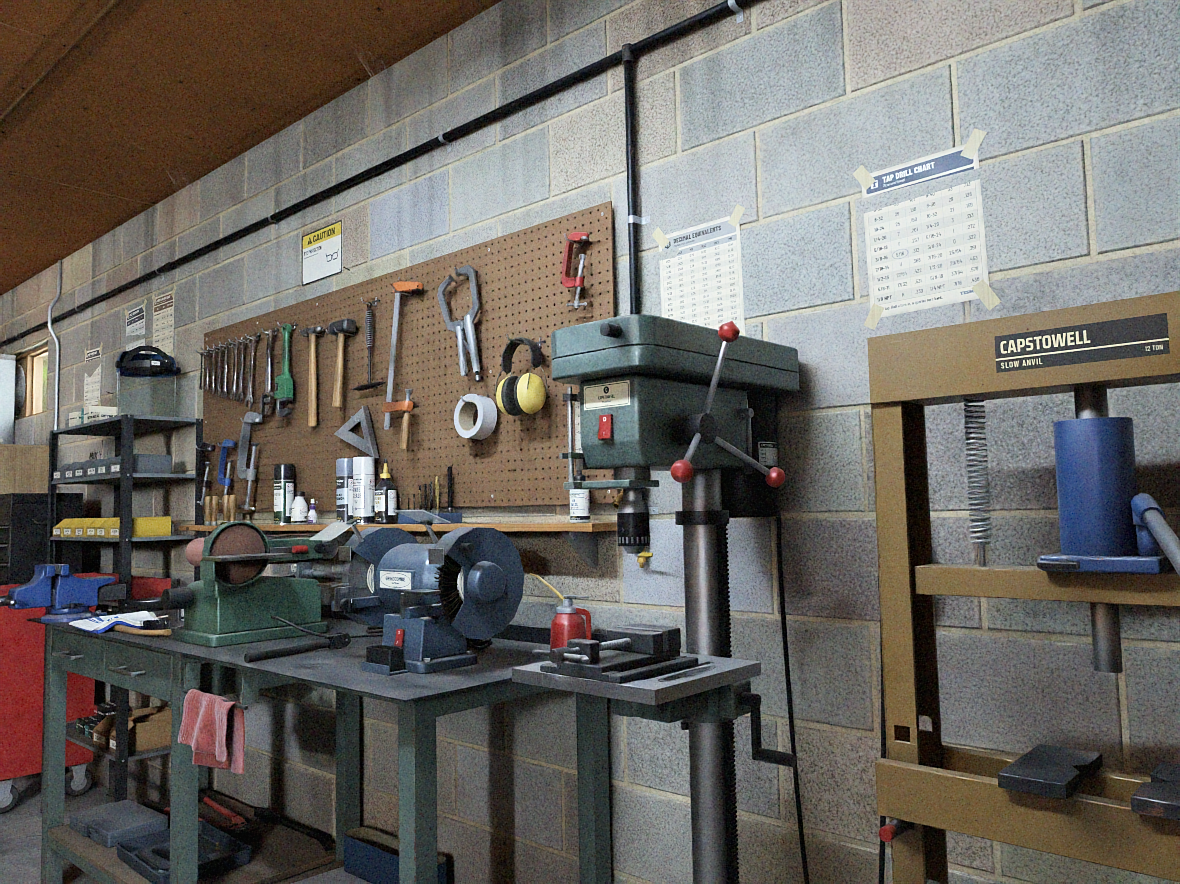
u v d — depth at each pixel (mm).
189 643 2361
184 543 3647
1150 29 1397
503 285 2357
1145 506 1059
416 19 2528
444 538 1830
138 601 3144
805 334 1780
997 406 1528
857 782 1669
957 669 1554
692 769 1598
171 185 3757
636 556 2049
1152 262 1382
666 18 2054
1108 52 1435
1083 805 1101
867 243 1699
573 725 2159
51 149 3362
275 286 3229
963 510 1561
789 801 1761
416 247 2671
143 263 4052
